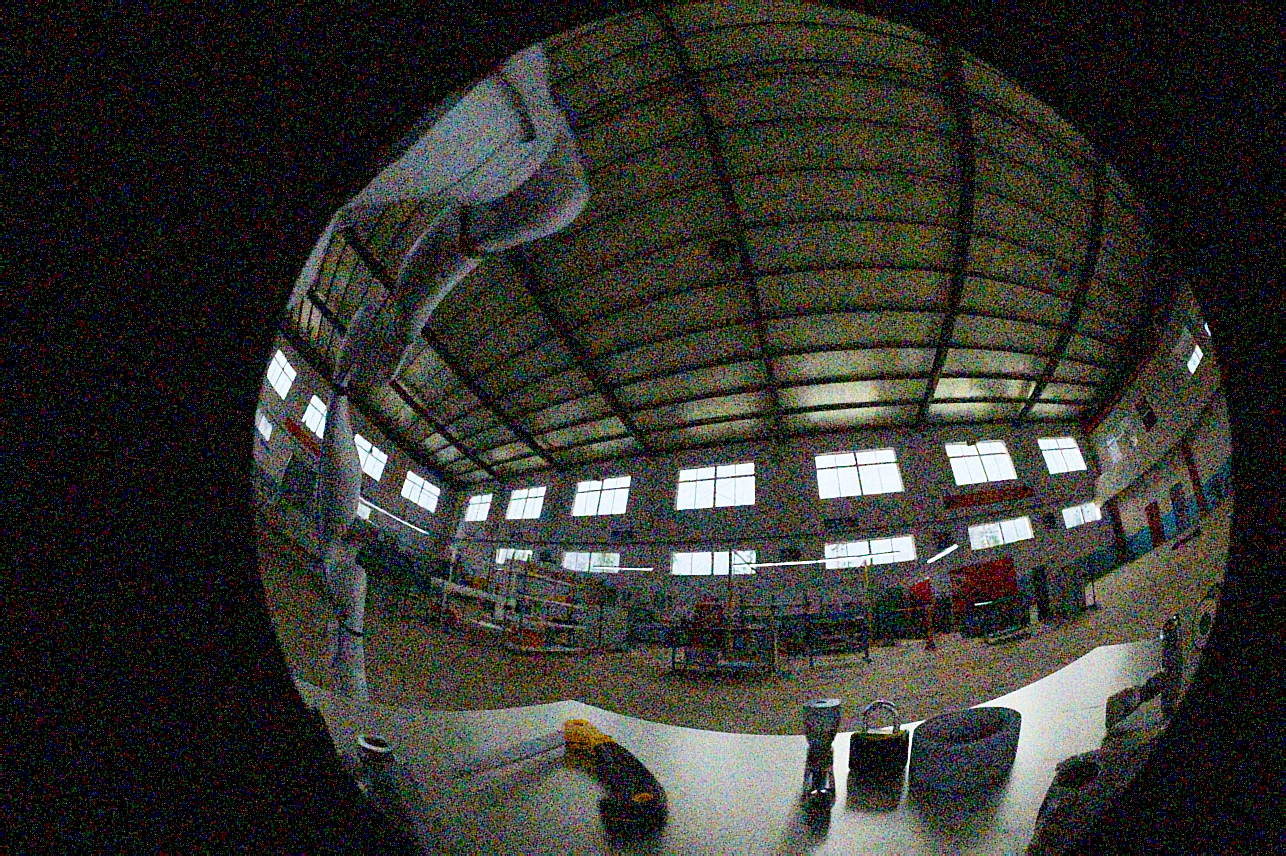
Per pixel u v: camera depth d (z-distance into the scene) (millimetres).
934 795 116
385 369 160
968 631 5208
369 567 3124
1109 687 95
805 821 125
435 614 3317
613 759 185
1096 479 7992
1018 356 7895
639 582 11904
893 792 141
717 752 272
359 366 119
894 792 141
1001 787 82
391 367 165
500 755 131
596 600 11378
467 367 4678
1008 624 4926
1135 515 5581
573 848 62
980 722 177
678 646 9315
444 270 108
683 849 90
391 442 11386
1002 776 95
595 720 324
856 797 148
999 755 108
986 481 10572
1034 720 152
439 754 85
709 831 115
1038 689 221
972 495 10407
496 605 4622
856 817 119
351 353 99
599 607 7002
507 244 117
